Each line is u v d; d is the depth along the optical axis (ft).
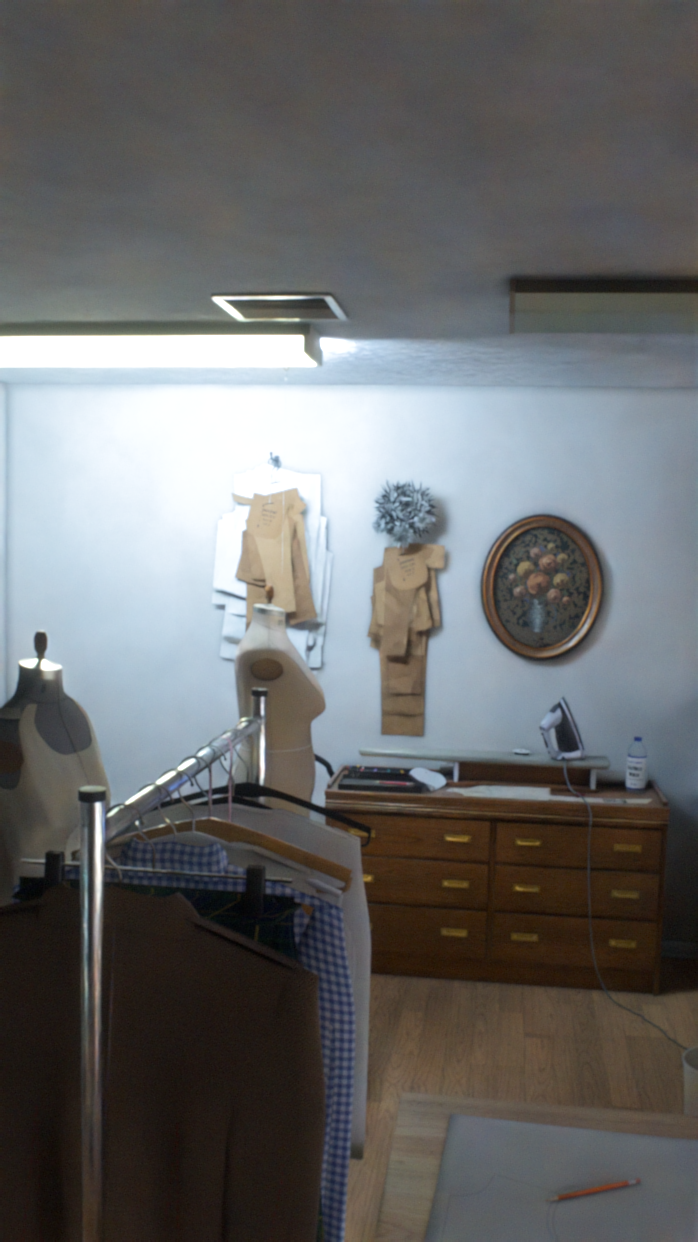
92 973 3.851
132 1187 4.257
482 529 16.669
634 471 16.306
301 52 5.203
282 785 13.513
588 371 14.819
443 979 15.674
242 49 5.183
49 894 4.199
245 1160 4.201
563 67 5.290
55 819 8.984
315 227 8.215
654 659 16.465
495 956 15.464
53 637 17.712
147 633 17.495
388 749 16.371
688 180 6.896
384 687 17.013
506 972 15.546
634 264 9.046
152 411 17.223
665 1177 5.596
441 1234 5.097
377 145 6.443
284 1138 4.180
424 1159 5.733
